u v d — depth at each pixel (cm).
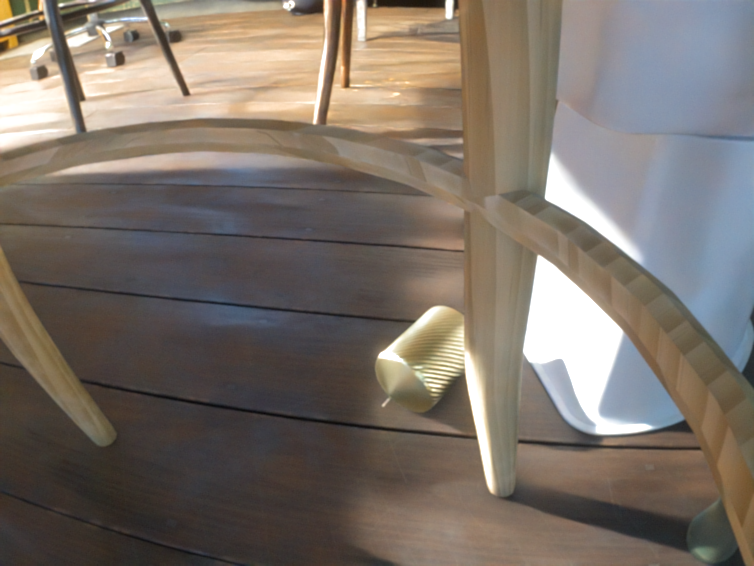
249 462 43.5
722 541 31.0
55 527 37.2
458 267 65.9
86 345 55.3
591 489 40.1
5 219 81.1
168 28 194.2
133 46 204.4
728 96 26.1
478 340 22.9
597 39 26.9
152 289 63.6
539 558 35.6
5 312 26.9
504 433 29.2
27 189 90.5
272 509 39.9
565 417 46.0
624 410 44.6
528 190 17.2
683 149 32.4
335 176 87.4
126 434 45.6
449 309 48.8
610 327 40.9
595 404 44.6
